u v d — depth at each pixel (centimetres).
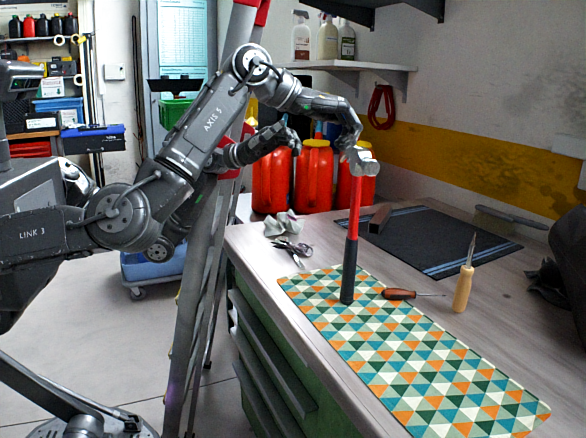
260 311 104.5
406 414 50.6
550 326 69.5
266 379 104.6
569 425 45.7
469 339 67.1
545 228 103.8
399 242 109.3
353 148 68.6
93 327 199.7
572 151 95.9
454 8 130.3
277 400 97.1
